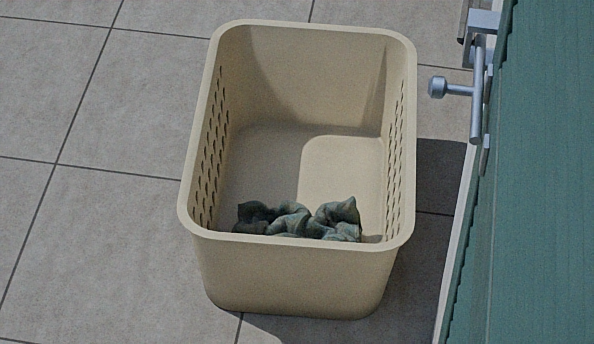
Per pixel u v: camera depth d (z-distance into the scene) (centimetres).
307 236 229.3
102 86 263.0
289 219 228.5
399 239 201.9
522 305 68.6
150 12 281.7
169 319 219.5
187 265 228.6
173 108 258.8
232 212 237.8
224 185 242.6
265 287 213.5
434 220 238.8
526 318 64.4
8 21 278.1
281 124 255.6
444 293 195.1
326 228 229.7
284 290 213.8
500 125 97.7
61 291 222.9
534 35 81.1
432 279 228.2
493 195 93.1
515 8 98.3
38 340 214.8
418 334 219.0
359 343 217.2
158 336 216.7
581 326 48.2
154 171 245.5
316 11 283.8
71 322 218.0
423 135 255.6
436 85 109.4
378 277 209.9
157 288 224.4
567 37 61.8
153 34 276.0
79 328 217.1
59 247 230.4
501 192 92.0
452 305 128.1
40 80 263.8
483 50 113.7
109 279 225.4
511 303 73.0
